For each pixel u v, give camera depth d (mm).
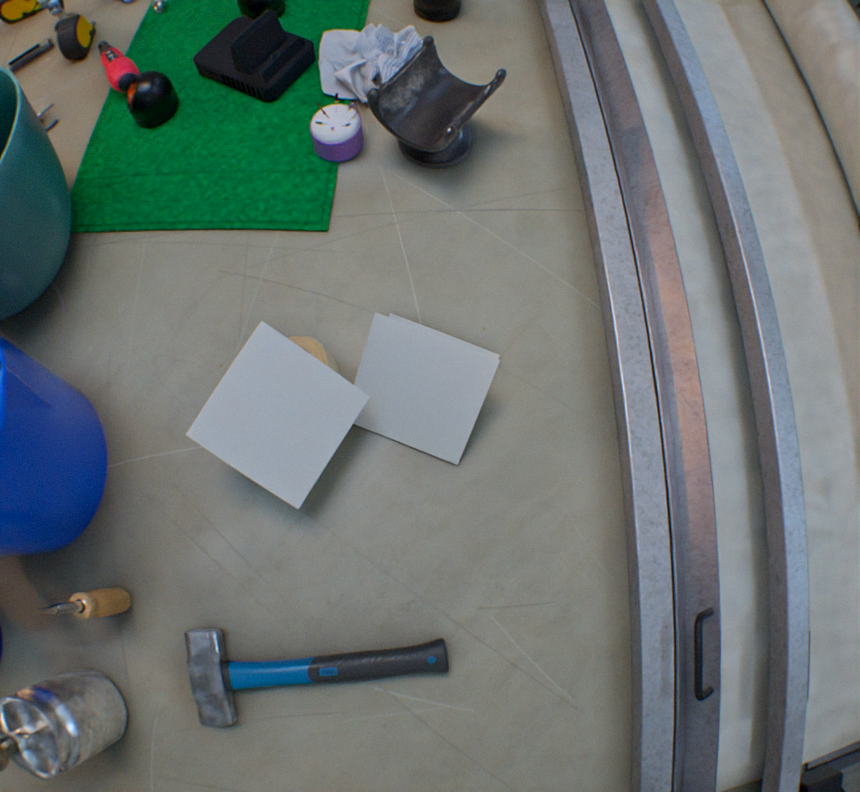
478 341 696
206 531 648
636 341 665
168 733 599
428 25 792
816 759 602
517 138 752
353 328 696
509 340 697
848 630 637
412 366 622
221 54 735
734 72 802
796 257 736
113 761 588
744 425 684
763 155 769
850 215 757
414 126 678
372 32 766
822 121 793
